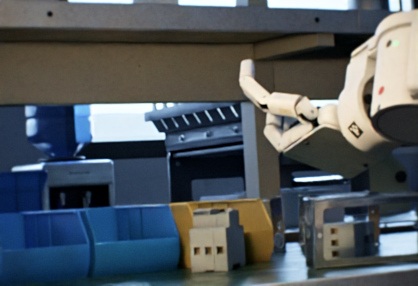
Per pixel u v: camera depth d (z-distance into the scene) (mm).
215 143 3590
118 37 1790
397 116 1056
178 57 1893
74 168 4802
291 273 1253
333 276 1178
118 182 5569
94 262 1366
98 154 5611
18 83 1760
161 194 5674
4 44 1753
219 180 5832
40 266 1330
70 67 1802
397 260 1312
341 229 1407
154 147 5756
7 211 2323
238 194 2701
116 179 5565
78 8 1605
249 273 1290
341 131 1143
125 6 1640
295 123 1205
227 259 1343
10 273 1313
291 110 1153
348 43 2044
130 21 1642
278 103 1160
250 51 1959
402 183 3509
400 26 1075
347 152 1179
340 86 2042
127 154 5684
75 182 4800
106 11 1625
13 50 1760
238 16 1727
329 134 1152
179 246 1414
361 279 1148
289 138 1196
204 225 1368
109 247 1373
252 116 1961
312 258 1289
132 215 1515
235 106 3369
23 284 1324
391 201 1308
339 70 2043
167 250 1407
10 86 1754
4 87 1749
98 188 4958
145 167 5642
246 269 1356
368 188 3460
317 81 2020
